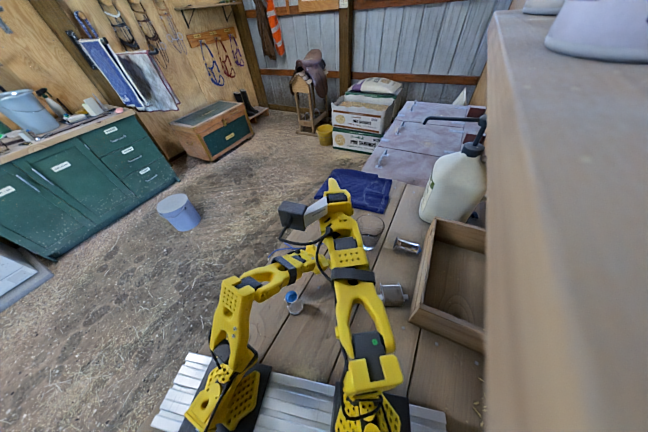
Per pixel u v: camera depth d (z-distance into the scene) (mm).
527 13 347
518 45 199
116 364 1280
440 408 391
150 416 415
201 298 1534
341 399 251
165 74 2604
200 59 2903
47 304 1595
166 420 378
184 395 401
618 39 133
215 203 2275
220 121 2743
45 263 1874
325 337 488
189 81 2865
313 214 324
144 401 1146
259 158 2873
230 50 3239
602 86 115
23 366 1312
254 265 1693
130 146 2060
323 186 863
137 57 1907
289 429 359
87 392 1193
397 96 2538
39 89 1775
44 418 1129
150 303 1537
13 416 1144
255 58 3541
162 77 2051
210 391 340
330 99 3497
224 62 3171
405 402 367
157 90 2103
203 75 3001
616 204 57
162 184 2497
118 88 1949
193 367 433
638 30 126
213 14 2878
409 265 599
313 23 2874
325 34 2898
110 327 1438
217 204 2261
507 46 199
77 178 1809
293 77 2674
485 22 2162
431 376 425
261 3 2895
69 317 1510
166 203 1898
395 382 193
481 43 2287
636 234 50
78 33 1861
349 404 357
